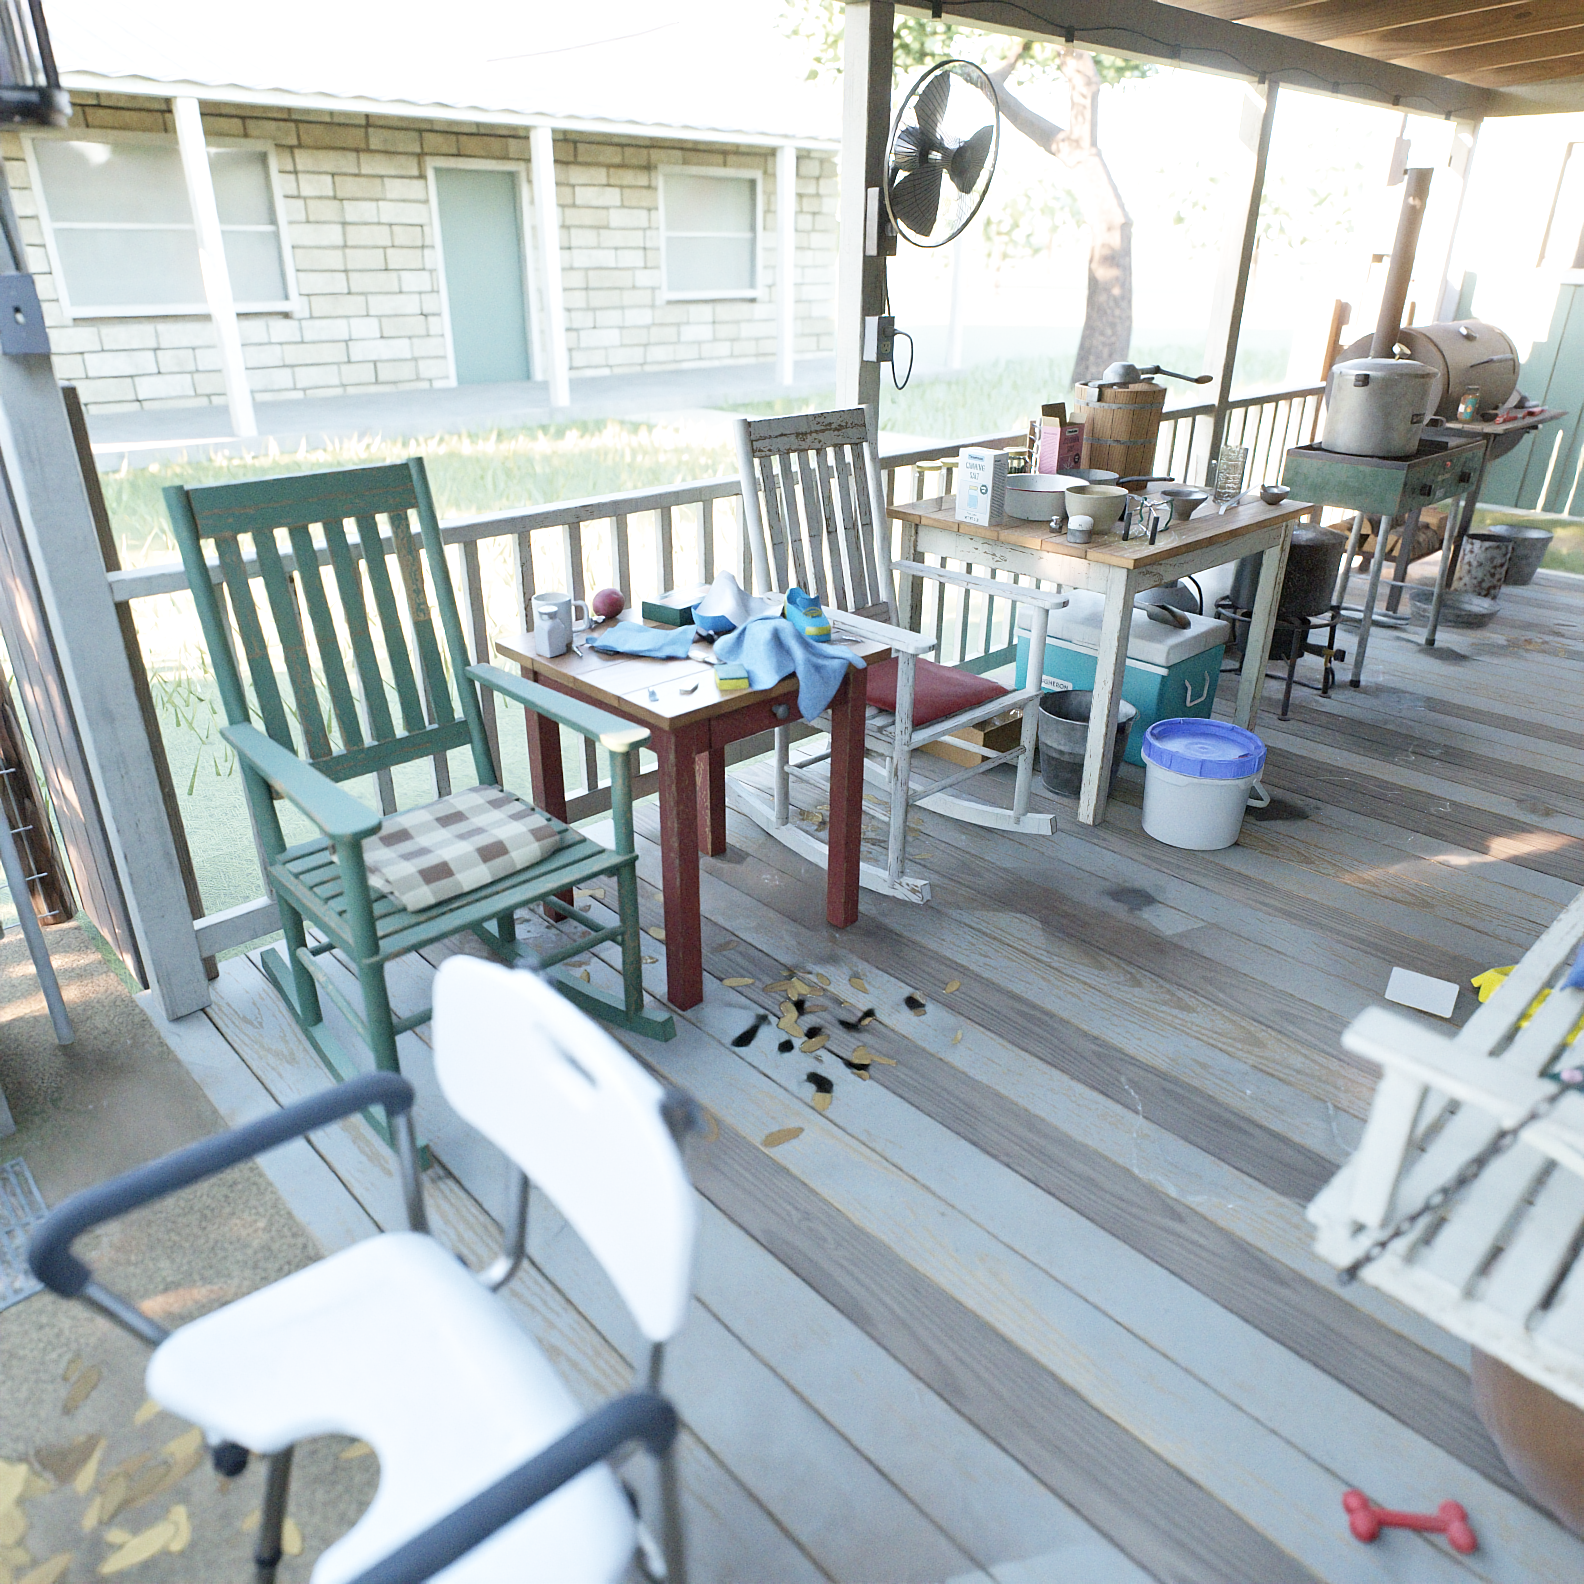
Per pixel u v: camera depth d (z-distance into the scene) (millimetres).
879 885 2804
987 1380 1628
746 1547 1417
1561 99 5132
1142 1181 1977
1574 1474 1386
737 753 3299
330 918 1946
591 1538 1001
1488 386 4882
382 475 2180
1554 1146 1384
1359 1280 1790
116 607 2137
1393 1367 1652
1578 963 1711
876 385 3184
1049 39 3287
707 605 2556
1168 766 2995
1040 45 14125
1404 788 3428
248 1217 1891
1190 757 2950
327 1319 1205
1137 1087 2198
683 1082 2202
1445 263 5592
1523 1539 1432
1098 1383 1625
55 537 1953
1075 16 3269
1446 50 4880
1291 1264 1818
